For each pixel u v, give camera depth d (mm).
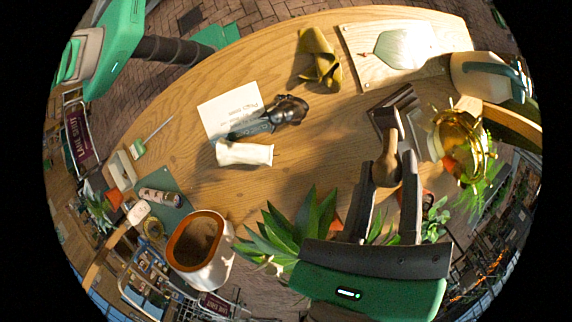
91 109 1134
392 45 244
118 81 1046
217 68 287
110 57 142
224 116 325
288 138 341
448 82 262
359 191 129
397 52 249
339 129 330
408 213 83
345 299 61
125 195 465
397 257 61
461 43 199
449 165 209
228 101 313
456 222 1826
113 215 934
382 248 72
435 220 238
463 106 279
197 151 359
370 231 308
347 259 83
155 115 324
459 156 167
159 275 1208
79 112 559
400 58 253
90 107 1088
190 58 619
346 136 335
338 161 357
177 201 391
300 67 287
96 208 281
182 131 340
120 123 1262
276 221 286
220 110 320
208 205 423
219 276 279
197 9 855
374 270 65
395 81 276
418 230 73
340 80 263
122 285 1424
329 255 94
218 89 304
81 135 628
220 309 1771
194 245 301
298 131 335
